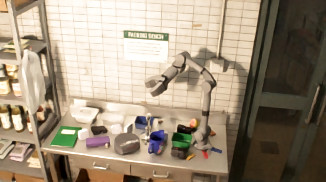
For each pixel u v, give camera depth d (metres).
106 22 2.022
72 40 2.124
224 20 1.893
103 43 2.098
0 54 1.916
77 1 1.982
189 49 2.022
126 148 1.919
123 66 2.159
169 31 1.984
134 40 2.046
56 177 2.106
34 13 2.070
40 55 2.223
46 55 2.168
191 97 2.192
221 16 1.870
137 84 2.210
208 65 2.054
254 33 1.901
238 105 2.162
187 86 2.155
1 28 2.166
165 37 2.002
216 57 2.006
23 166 2.369
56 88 2.341
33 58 1.865
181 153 1.868
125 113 2.309
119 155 1.912
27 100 1.849
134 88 2.230
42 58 2.232
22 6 1.816
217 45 1.978
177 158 1.901
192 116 2.228
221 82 2.099
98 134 2.079
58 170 2.641
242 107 2.165
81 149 1.950
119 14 1.982
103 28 2.046
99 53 2.140
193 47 2.011
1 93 2.033
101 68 2.194
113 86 2.250
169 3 1.897
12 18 1.697
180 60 1.818
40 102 2.033
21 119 2.176
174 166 1.839
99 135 2.082
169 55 2.064
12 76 2.125
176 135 2.058
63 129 2.104
